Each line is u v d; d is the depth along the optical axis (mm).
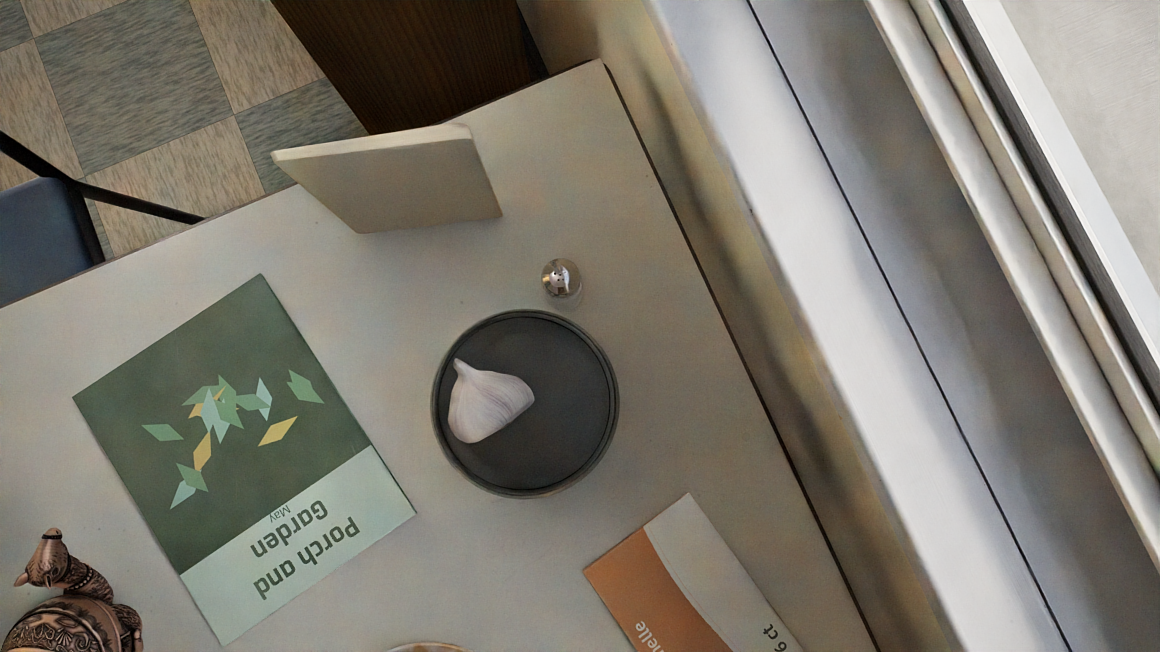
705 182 755
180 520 742
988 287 460
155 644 733
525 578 737
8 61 1595
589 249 776
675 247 776
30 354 768
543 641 730
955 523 443
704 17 482
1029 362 454
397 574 739
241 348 762
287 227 781
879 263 463
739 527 742
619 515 744
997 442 449
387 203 696
